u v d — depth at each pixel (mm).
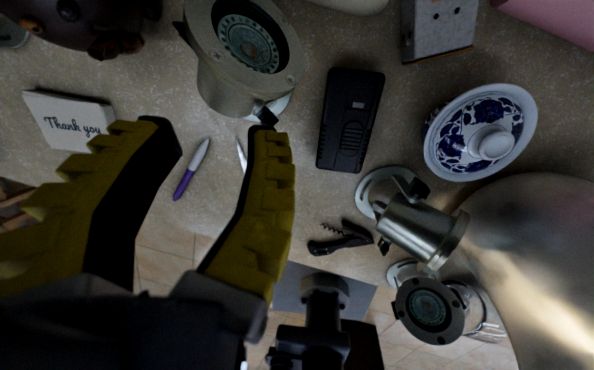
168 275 1984
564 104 234
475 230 258
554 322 176
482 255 245
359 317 720
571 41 192
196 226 378
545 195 219
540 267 190
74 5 146
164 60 243
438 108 215
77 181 63
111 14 165
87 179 64
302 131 273
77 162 67
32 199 56
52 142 294
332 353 465
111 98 270
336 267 406
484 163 199
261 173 76
